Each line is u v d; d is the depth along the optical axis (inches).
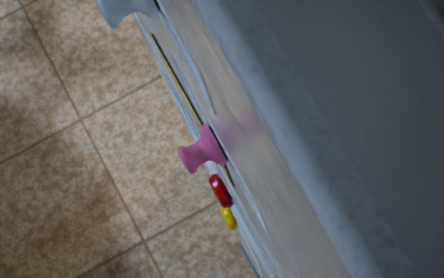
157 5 16.69
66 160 79.52
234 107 12.85
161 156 78.79
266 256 32.57
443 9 9.89
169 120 79.49
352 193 9.47
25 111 80.96
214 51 11.37
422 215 9.35
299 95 9.77
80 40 82.06
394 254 9.28
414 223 9.33
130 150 79.19
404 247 9.29
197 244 76.68
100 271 76.92
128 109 80.09
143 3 16.54
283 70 9.86
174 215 77.46
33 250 77.90
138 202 78.02
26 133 80.46
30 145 80.16
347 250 9.41
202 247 76.58
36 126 80.53
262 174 14.35
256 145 12.64
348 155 9.57
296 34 9.94
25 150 80.10
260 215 21.04
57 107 80.76
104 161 79.17
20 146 80.23
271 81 9.84
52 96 81.05
